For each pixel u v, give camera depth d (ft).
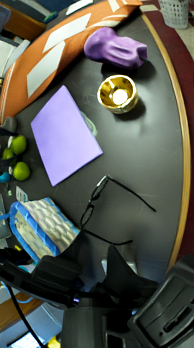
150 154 0.700
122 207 0.817
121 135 0.770
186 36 1.889
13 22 0.609
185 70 2.433
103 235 0.910
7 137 1.547
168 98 0.598
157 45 0.533
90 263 1.017
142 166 0.730
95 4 0.611
